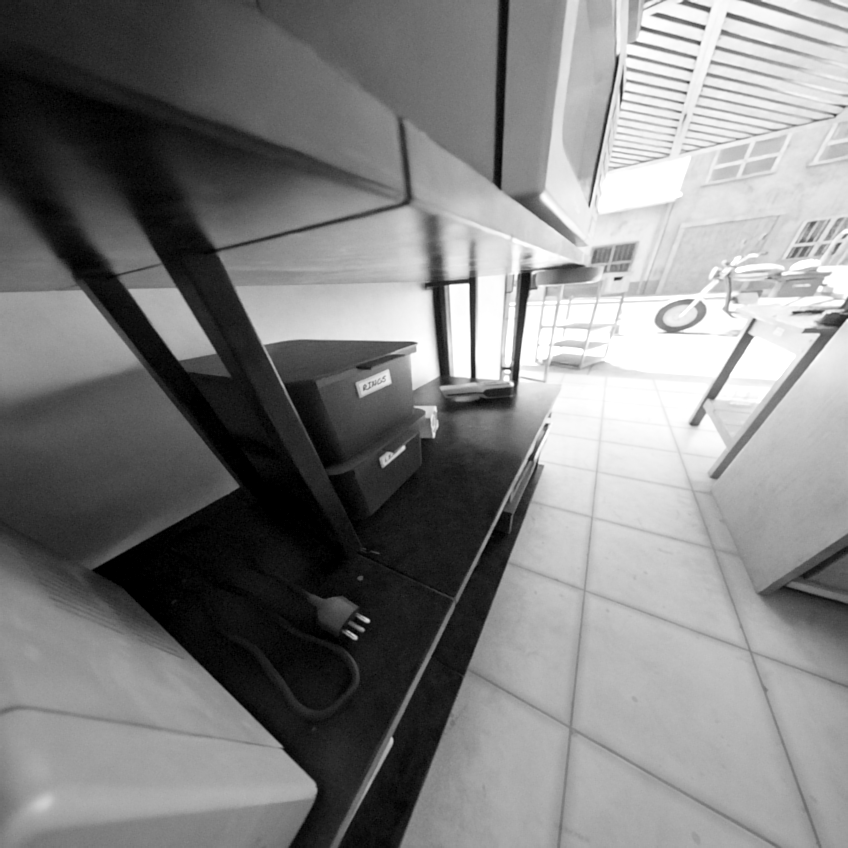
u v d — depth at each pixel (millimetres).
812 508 636
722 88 1526
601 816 442
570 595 756
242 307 192
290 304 577
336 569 363
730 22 1186
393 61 220
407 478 521
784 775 465
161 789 97
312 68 63
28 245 117
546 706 561
